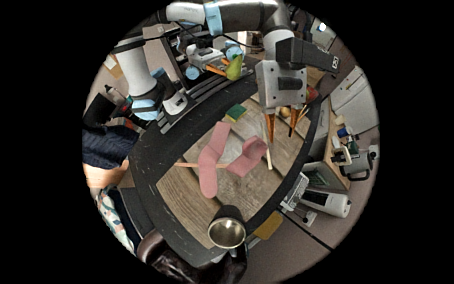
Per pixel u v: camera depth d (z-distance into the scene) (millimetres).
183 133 335
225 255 362
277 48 54
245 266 220
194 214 217
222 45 1265
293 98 134
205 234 187
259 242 576
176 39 735
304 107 364
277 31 59
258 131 322
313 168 482
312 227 311
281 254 287
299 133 314
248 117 348
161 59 847
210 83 430
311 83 915
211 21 53
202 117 360
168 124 334
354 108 262
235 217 151
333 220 205
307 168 545
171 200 232
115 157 467
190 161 288
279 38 66
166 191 244
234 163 276
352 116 308
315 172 461
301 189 465
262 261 315
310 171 503
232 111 333
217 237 133
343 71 441
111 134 381
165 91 221
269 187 246
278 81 114
